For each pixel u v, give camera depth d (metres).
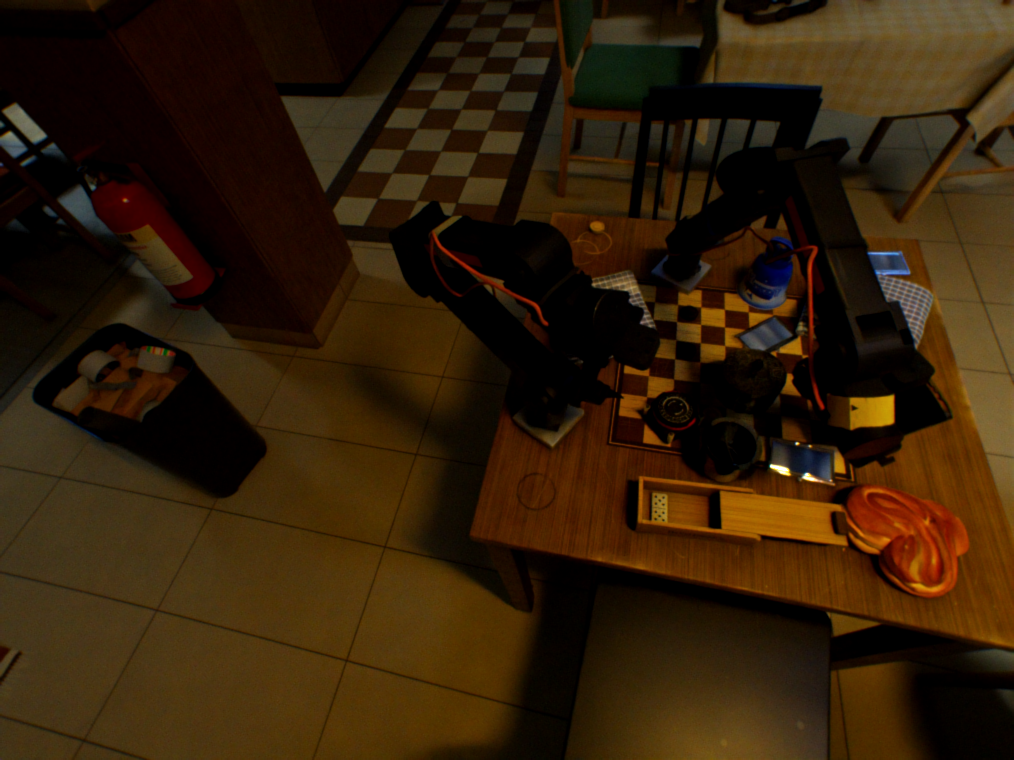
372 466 1.688
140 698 1.374
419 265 0.734
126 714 1.357
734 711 0.862
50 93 1.225
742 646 0.913
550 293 0.561
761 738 0.839
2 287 2.044
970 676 1.079
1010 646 0.644
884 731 1.187
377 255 2.253
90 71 1.147
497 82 2.993
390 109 2.940
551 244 0.558
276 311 1.822
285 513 1.626
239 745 1.292
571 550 0.758
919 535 0.683
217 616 1.470
